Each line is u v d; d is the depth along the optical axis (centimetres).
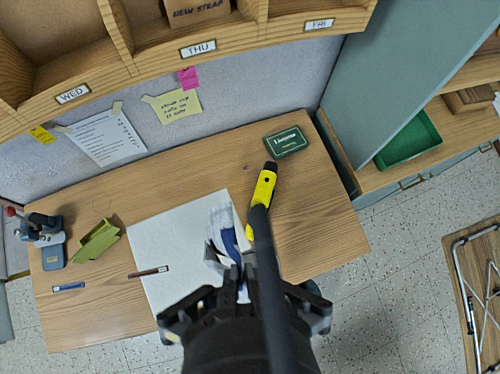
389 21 38.7
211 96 60.3
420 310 140.5
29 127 30.4
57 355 128.9
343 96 64.1
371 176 71.8
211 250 41.8
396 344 134.5
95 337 57.4
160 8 33.8
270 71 58.7
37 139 43.9
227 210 25.8
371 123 56.7
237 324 11.9
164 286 62.3
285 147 72.0
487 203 162.7
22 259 147.4
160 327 16.1
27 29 26.5
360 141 63.9
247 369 8.9
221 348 10.4
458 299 139.8
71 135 52.4
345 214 68.3
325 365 132.1
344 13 32.1
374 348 134.3
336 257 64.9
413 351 132.4
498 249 149.4
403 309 141.2
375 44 45.0
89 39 33.5
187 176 71.3
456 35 27.5
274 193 70.0
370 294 144.8
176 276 63.1
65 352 130.0
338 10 32.1
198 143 74.4
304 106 79.4
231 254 25.2
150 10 33.5
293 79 64.4
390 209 161.2
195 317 18.5
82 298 60.5
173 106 58.3
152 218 67.6
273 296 6.3
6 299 136.9
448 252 150.0
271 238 7.6
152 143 69.5
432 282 145.8
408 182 109.9
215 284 62.7
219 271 27.5
